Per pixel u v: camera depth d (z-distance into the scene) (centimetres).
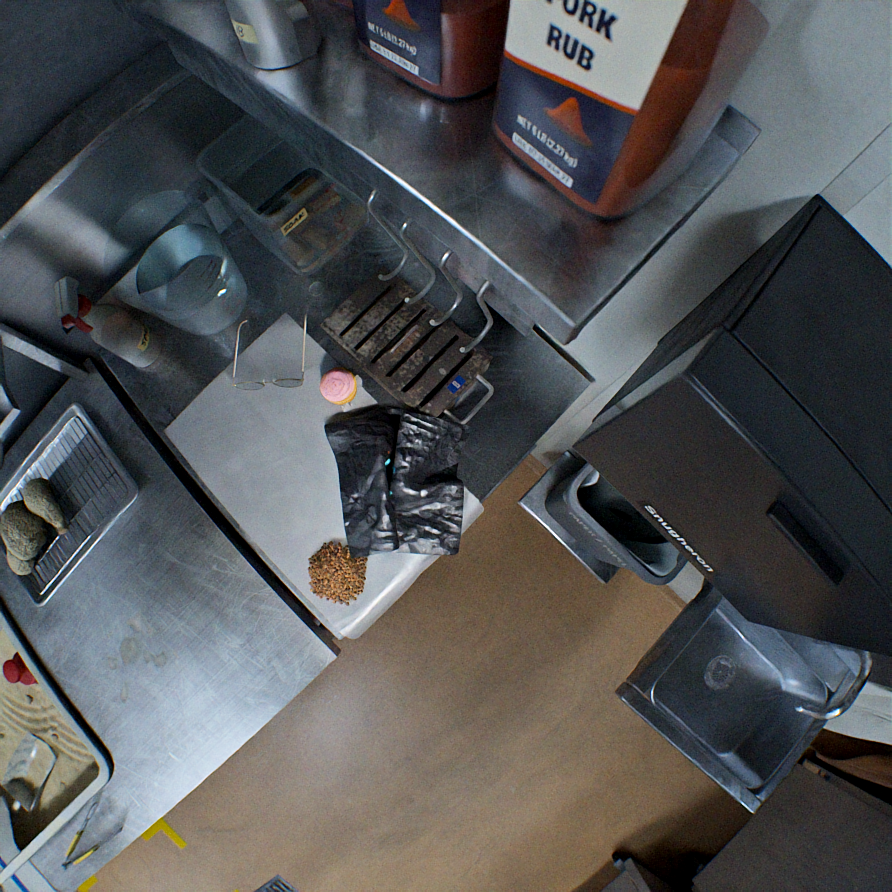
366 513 78.3
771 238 36.9
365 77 34.9
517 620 162.8
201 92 65.8
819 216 30.5
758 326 28.5
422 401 84.7
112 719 73.0
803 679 83.1
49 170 56.1
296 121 36.3
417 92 34.5
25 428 85.4
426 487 78.3
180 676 75.2
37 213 58.3
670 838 144.5
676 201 32.6
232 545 80.0
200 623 77.2
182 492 81.7
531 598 164.4
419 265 90.4
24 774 78.1
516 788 150.3
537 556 167.2
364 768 151.7
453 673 159.1
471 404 85.1
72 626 76.3
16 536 71.7
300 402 84.8
